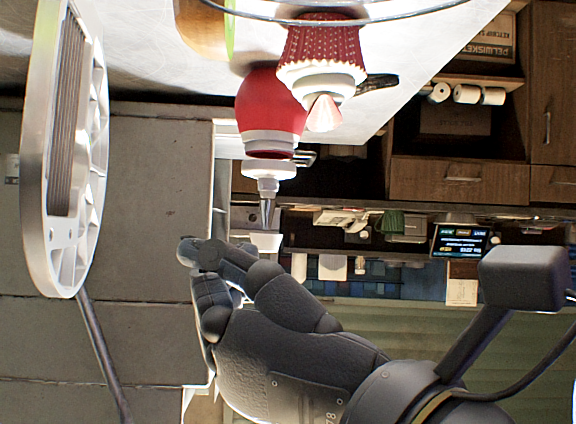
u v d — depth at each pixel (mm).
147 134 580
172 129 581
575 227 2071
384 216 1874
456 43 396
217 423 2531
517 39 1943
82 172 387
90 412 573
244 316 229
